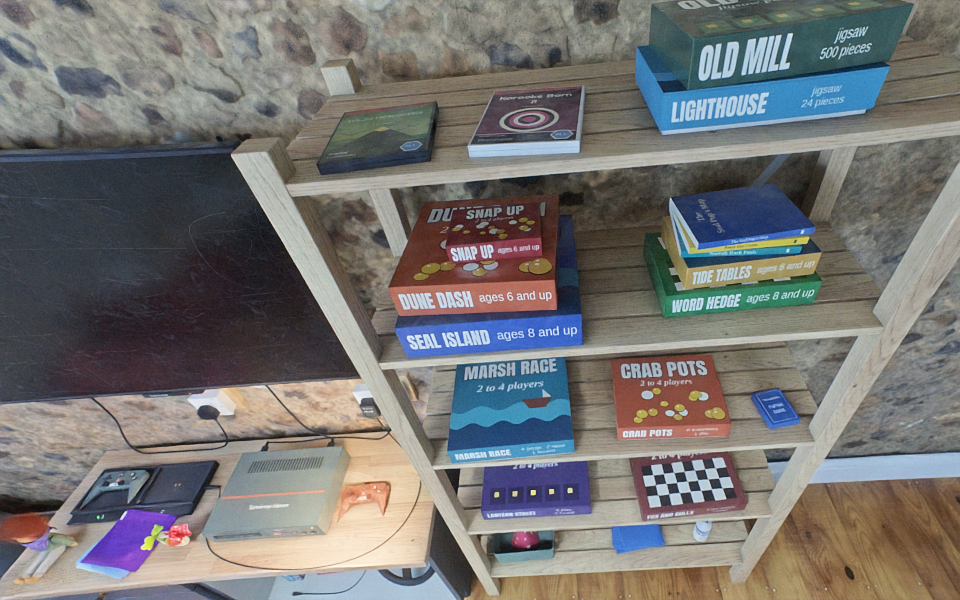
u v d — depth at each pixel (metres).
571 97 0.647
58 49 0.805
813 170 0.981
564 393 1.074
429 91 0.756
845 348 1.385
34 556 1.359
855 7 0.517
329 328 1.075
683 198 0.831
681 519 1.277
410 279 0.730
